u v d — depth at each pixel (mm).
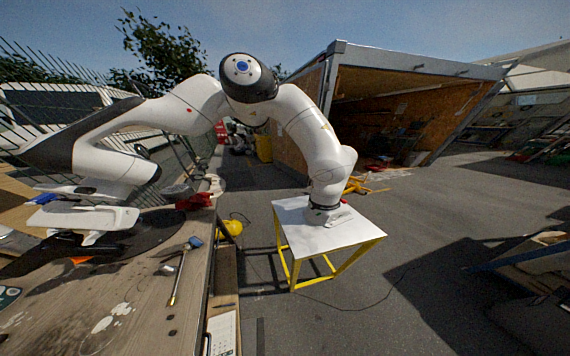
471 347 699
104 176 279
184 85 274
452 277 1003
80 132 228
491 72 1894
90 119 228
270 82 260
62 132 221
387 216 1631
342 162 291
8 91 2980
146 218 619
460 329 759
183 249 445
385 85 2271
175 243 499
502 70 1929
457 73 1730
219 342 617
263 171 3124
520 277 850
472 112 2412
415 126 3024
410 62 1461
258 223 1564
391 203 1874
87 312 322
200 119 306
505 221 1517
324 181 317
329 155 300
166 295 350
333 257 1165
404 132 3305
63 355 263
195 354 269
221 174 3000
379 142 3516
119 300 343
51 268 422
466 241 1287
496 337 729
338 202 478
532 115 4246
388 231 1417
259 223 1563
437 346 704
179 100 273
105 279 389
